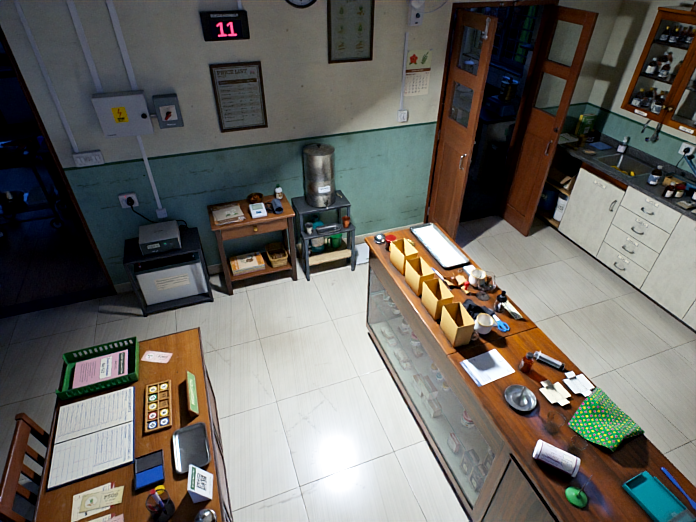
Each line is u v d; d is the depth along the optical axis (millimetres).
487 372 1984
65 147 2934
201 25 2808
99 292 3742
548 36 3710
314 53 3163
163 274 3429
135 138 3060
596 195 3970
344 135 3633
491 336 2165
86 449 1816
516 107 4707
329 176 3514
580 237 4246
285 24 2982
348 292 3793
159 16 2700
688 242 3283
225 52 2949
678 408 2903
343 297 3739
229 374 3071
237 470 2525
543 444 1630
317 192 3566
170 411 1962
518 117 4297
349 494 2426
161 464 1769
